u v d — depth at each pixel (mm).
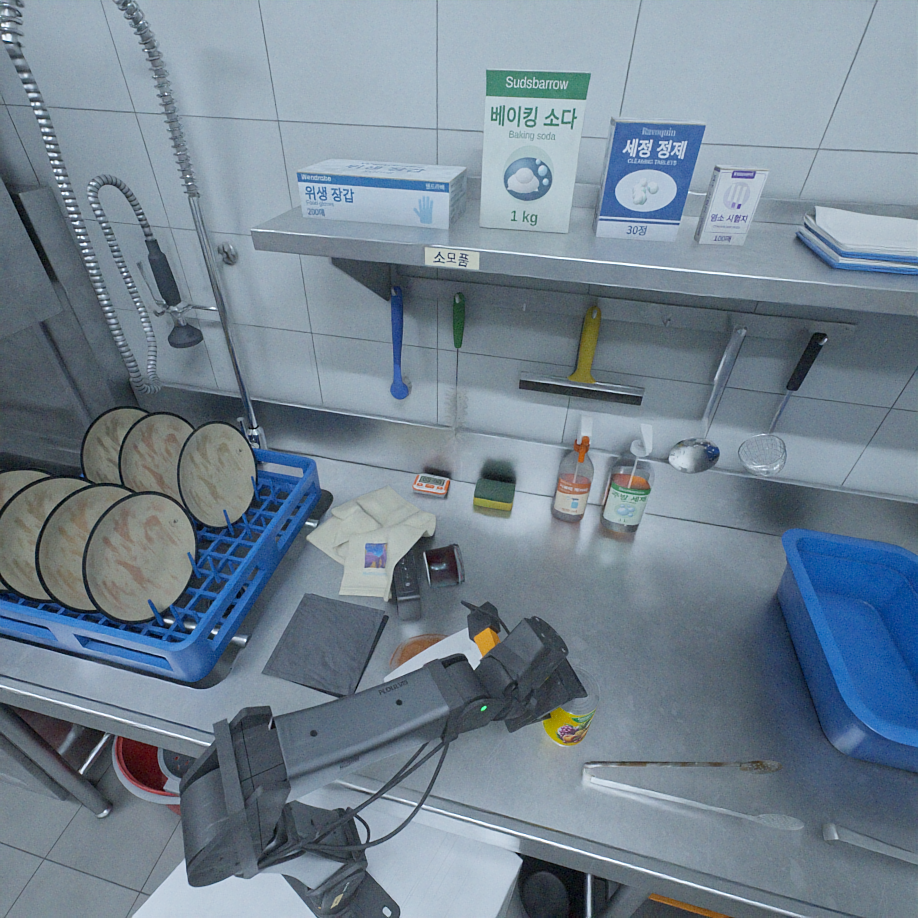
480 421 1174
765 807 724
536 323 1006
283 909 685
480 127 831
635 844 686
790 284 592
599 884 1326
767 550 1112
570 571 1054
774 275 597
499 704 560
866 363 907
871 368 910
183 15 835
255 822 419
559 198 695
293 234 695
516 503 1213
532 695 624
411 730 495
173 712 808
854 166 751
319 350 1161
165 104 848
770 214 798
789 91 719
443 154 866
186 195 1015
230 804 396
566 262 635
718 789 740
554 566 1064
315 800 786
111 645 883
